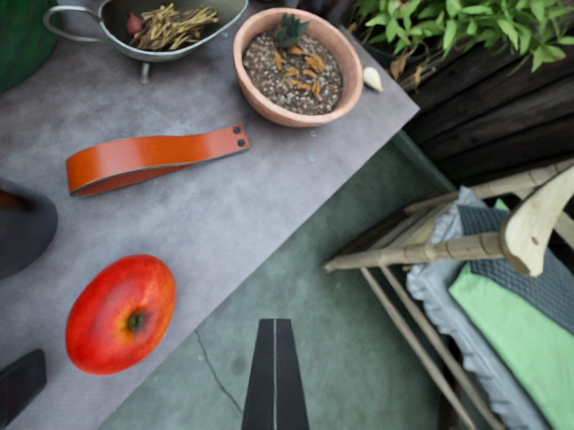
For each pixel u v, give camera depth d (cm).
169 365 81.4
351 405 89.8
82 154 24.3
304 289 99.9
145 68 32.4
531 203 55.6
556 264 76.9
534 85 88.5
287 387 5.2
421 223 91.4
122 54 34.4
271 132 35.7
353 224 115.7
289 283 99.4
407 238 86.4
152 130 31.5
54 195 26.3
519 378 60.7
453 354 102.4
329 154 36.8
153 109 32.6
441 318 68.1
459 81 104.1
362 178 126.3
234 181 31.7
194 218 28.9
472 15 66.0
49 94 30.0
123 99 32.1
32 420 20.4
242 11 33.6
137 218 27.4
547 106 88.4
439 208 98.1
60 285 23.8
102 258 25.3
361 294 104.8
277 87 32.4
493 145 106.9
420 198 125.1
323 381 90.2
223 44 39.5
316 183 34.5
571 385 61.0
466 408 99.0
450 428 86.2
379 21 60.3
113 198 27.6
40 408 20.7
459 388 94.8
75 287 24.0
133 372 22.8
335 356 94.0
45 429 20.4
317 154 36.3
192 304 25.8
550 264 75.5
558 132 89.8
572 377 61.9
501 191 87.9
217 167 31.8
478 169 115.8
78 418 21.1
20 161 26.7
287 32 32.5
